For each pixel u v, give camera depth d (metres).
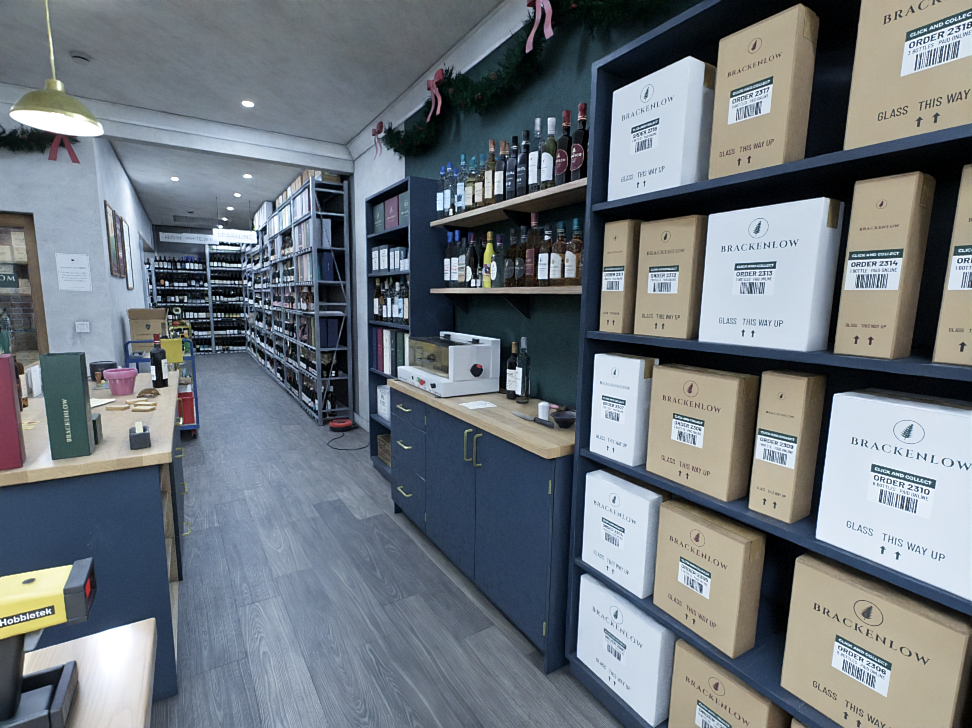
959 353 0.864
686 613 1.380
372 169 4.468
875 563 0.971
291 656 1.902
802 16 1.048
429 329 3.164
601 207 1.526
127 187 6.114
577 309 2.236
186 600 2.238
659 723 1.510
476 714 1.652
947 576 0.877
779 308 1.098
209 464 4.014
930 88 0.875
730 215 1.185
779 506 1.150
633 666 1.551
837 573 1.064
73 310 3.902
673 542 1.406
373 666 1.858
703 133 1.320
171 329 6.015
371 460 4.175
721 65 1.188
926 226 0.945
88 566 0.598
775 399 1.142
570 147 1.969
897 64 0.913
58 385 1.465
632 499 1.512
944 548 0.878
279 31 2.716
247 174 5.997
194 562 2.554
